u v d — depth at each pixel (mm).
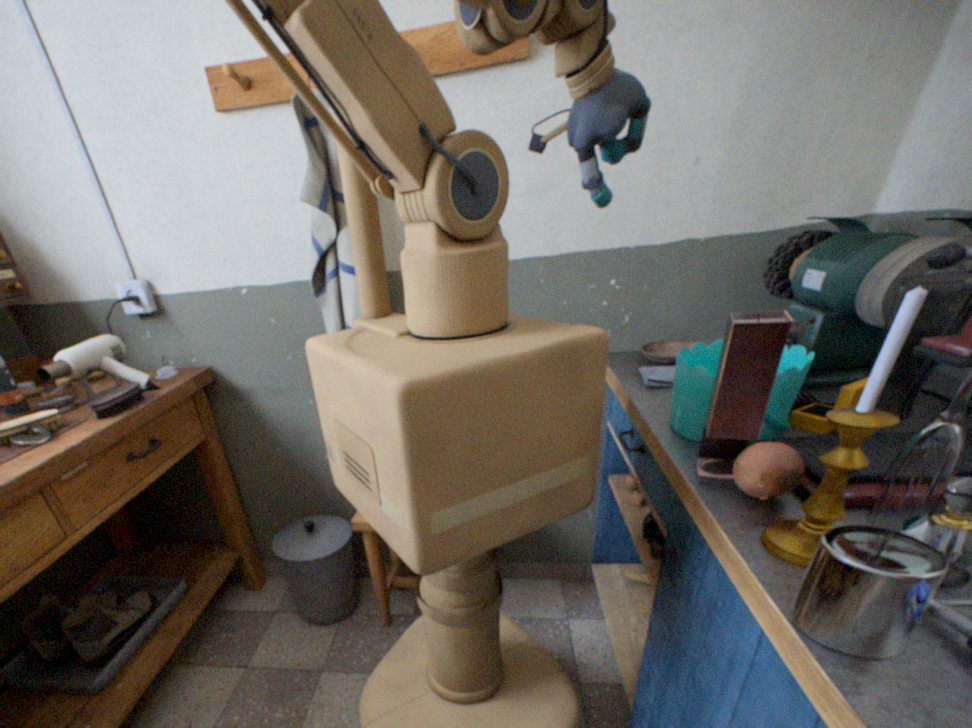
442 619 940
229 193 1273
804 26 997
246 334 1462
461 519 672
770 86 1040
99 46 1164
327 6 502
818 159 1087
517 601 1688
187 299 1432
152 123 1221
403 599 1759
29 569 967
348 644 1600
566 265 1248
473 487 659
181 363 1540
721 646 650
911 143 1051
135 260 1396
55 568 1665
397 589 1798
